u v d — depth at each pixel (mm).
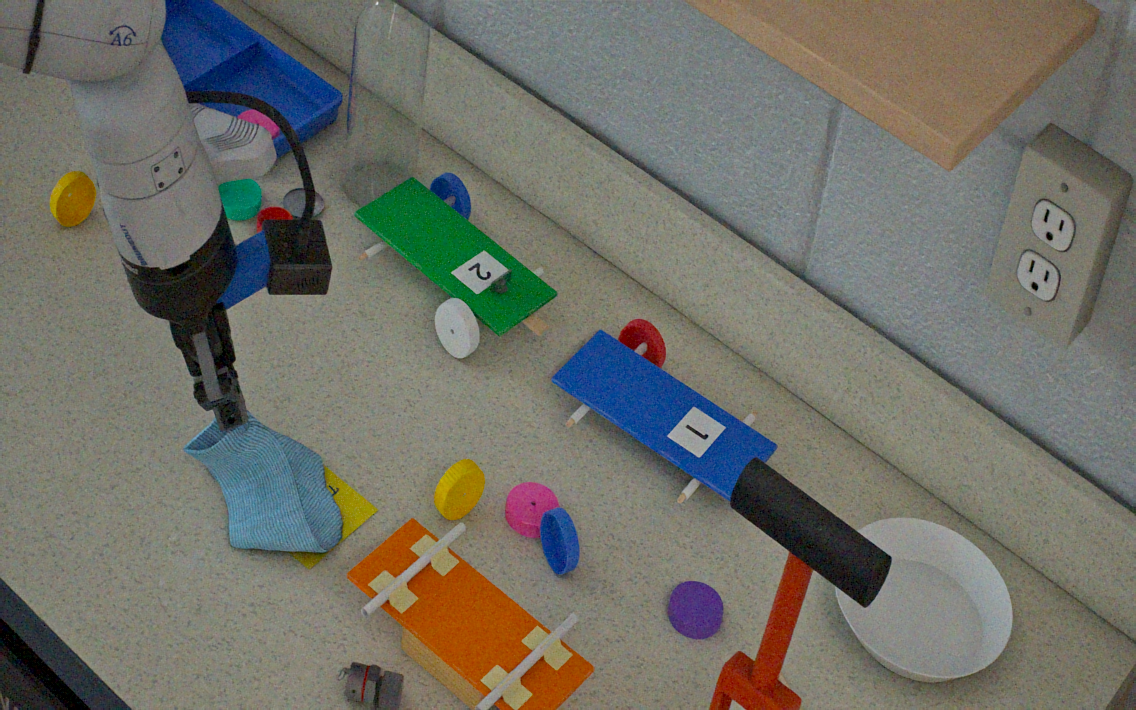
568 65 1713
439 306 1596
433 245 1649
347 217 1705
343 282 1648
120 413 1507
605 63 1685
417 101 1794
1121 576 1489
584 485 1532
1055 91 1413
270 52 1822
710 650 1438
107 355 1547
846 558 1064
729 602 1473
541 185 1733
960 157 1230
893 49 1278
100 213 1661
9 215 1641
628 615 1449
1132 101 1374
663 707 1396
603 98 1701
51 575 1388
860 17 1298
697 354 1654
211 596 1400
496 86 1724
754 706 1134
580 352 1592
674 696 1404
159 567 1410
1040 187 1405
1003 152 1462
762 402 1627
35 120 1733
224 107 1779
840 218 1586
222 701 1339
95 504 1440
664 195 1655
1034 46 1310
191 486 1468
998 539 1554
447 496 1462
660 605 1461
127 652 1354
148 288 1288
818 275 1623
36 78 1774
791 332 1613
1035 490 1512
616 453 1561
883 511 1562
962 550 1519
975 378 1559
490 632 1372
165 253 1265
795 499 1083
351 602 1417
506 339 1631
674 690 1408
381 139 1786
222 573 1416
